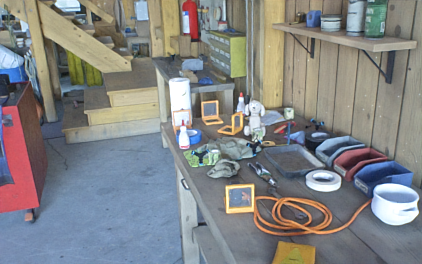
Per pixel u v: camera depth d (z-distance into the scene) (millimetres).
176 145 1878
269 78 2346
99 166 3725
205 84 2790
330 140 1694
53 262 2457
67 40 4808
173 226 2776
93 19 7725
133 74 4931
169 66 3386
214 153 1640
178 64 3488
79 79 5660
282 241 1108
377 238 1169
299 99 2224
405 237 1169
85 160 3862
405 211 1169
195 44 4201
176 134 1909
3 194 2711
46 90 4811
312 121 1960
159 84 3853
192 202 2226
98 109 4218
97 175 3552
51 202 3136
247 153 1726
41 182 3023
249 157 1726
